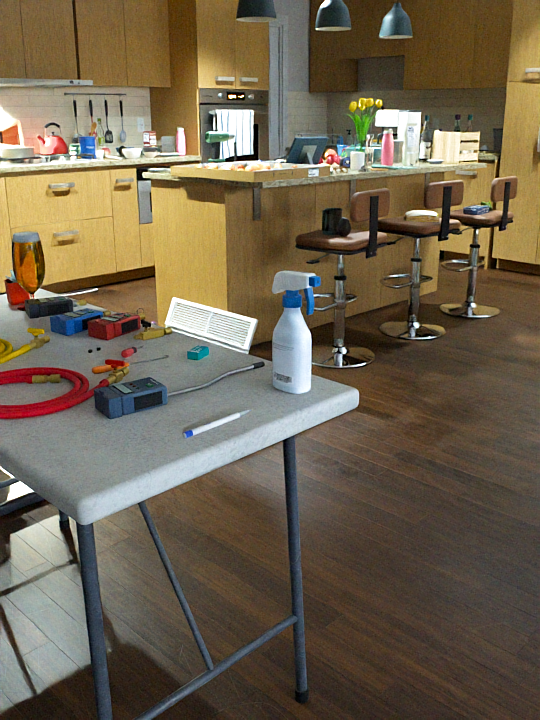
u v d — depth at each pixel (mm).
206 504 2372
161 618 1829
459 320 4490
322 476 2554
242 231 3764
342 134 7480
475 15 5873
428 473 2571
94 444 1085
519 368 3634
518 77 5410
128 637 1761
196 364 1433
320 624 1806
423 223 3938
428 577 1988
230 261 3752
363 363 3674
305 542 2158
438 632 1773
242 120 5840
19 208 4752
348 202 4320
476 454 2713
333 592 1929
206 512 2324
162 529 2228
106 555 2095
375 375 3544
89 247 5196
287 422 1180
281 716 1524
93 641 1121
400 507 2348
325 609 1862
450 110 6557
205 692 1589
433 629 1784
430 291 5198
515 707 1539
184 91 5672
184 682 1618
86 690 1593
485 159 5742
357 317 4562
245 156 6339
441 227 3921
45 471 1002
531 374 3549
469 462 2650
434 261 5146
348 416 3063
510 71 5442
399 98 6903
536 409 3125
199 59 5496
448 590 1932
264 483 2507
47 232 4935
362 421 3012
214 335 3833
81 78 5209
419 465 2630
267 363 1437
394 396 3279
